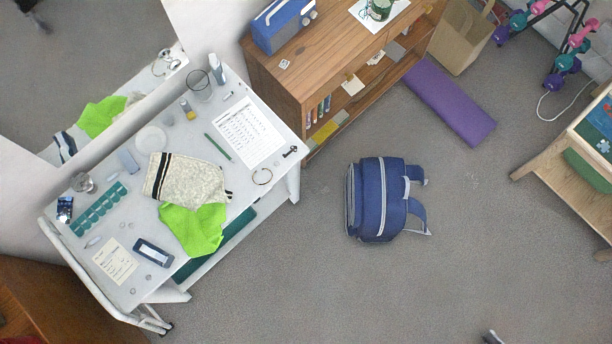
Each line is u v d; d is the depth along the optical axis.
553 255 2.291
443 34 2.334
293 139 1.627
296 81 1.633
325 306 2.236
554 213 2.339
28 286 1.569
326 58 1.653
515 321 2.220
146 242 1.497
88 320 1.779
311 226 2.324
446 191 2.365
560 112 2.463
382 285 2.259
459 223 2.328
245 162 1.607
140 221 1.561
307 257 2.289
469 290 2.253
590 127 1.800
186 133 1.631
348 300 2.243
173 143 1.623
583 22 2.329
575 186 2.190
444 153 2.411
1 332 1.382
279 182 2.169
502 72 2.516
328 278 2.266
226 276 2.268
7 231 1.552
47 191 1.550
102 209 1.539
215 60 1.526
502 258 2.288
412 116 2.457
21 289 1.511
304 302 2.240
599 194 2.181
